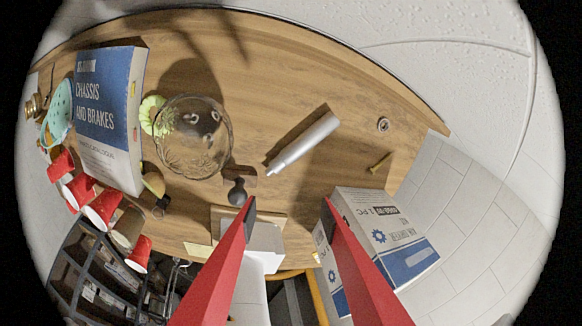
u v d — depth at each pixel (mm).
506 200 184
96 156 156
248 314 169
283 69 214
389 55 137
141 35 126
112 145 162
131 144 183
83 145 134
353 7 80
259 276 247
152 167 241
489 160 203
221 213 305
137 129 193
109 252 658
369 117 274
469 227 345
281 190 318
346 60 157
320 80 230
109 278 676
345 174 328
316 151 289
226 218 311
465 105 113
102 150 158
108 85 118
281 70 214
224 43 178
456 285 280
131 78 136
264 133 256
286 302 1958
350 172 329
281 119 250
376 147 311
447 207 494
